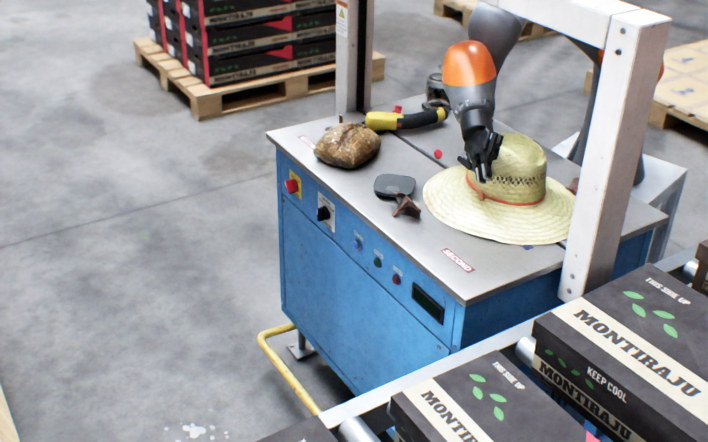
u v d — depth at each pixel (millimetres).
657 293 1419
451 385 1221
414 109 2390
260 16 4108
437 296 1715
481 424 1153
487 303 1672
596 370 1254
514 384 1226
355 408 1345
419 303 1781
